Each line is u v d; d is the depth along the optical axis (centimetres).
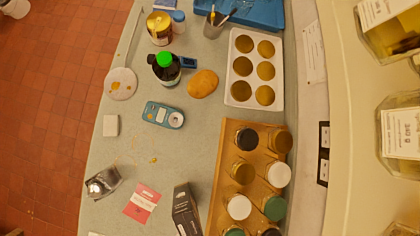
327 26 14.1
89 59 131.1
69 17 138.7
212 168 43.1
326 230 8.9
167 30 43.8
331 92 12.6
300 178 38.5
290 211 36.9
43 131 106.3
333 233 8.3
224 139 45.8
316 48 43.2
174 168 41.6
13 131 99.6
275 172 35.7
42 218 84.7
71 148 107.7
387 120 9.1
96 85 126.1
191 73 50.4
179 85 48.7
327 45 13.8
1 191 81.6
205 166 43.0
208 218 37.4
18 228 75.4
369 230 7.7
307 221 31.0
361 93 11.0
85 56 131.2
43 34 129.0
